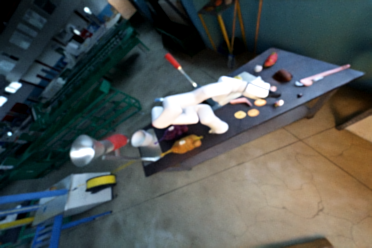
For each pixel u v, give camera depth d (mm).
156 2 3576
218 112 1074
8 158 5481
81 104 3317
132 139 1351
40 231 1783
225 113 1035
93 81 4399
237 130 923
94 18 22479
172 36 2967
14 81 22314
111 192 2275
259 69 1016
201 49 2960
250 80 1037
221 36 2501
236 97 1044
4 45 19118
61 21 17967
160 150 1218
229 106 1045
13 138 9126
